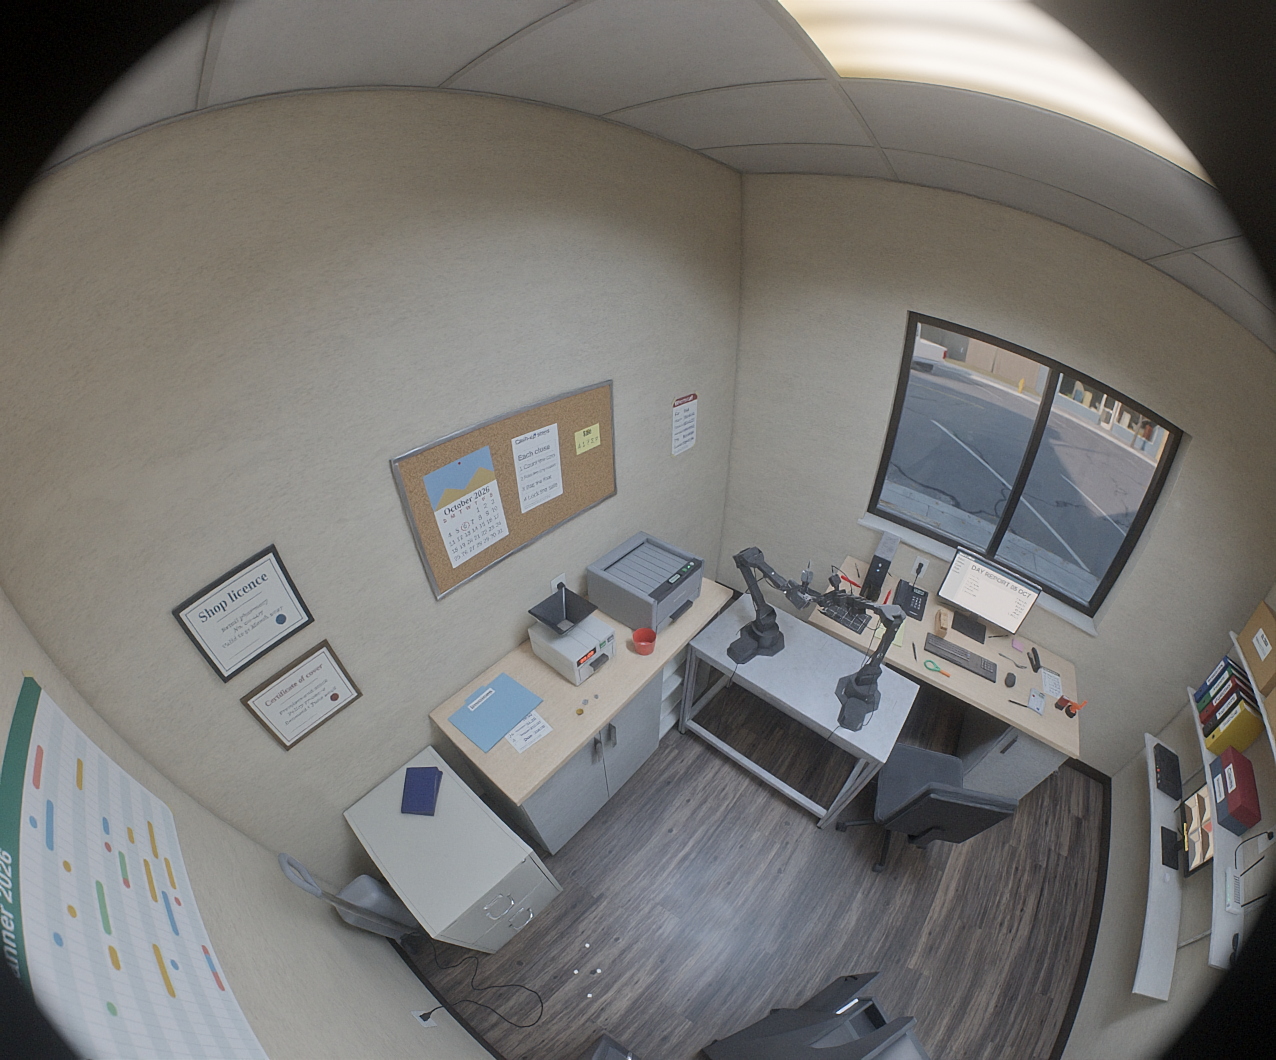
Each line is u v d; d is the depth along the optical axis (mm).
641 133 1040
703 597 2006
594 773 1720
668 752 2317
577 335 1358
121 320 355
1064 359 1064
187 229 368
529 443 1406
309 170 493
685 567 1832
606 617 1926
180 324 476
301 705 1076
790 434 2290
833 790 2043
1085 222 571
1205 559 779
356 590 1130
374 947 1204
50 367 250
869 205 1276
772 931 1511
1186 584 910
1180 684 1021
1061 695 1469
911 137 657
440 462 1178
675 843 1907
